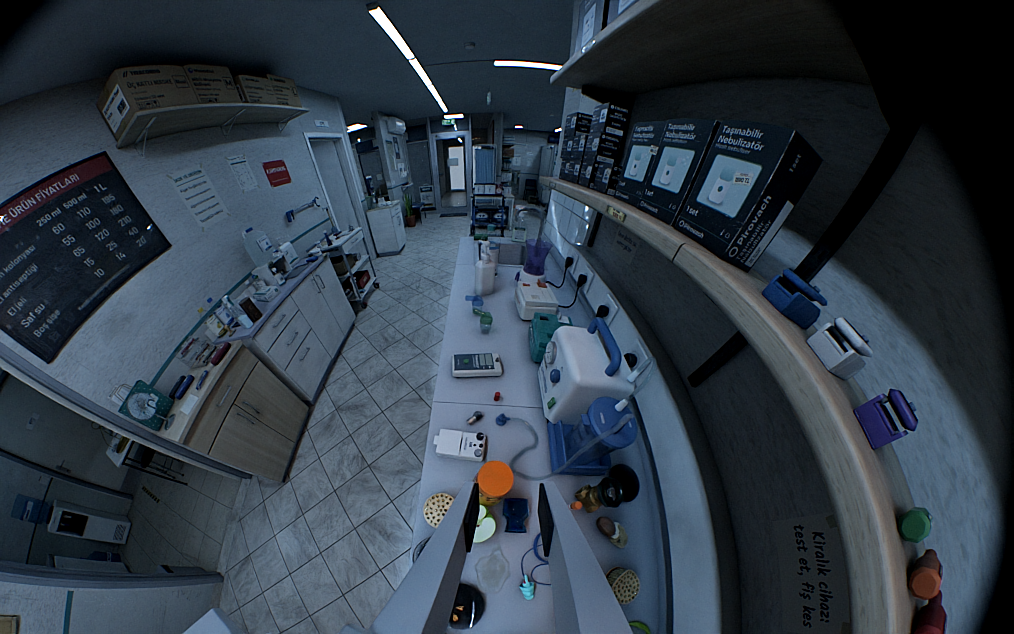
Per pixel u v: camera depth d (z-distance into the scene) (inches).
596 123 8.73
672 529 10.97
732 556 6.40
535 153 179.24
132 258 16.59
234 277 43.54
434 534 2.88
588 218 24.55
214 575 39.50
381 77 37.36
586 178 13.32
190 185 21.04
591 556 1.98
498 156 134.39
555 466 17.98
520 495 17.90
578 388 14.72
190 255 29.10
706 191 3.86
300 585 41.97
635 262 17.21
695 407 11.88
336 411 67.46
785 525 3.88
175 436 25.48
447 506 16.80
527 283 28.39
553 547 2.69
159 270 23.23
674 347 13.90
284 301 47.78
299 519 50.82
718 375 9.61
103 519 34.58
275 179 43.07
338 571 43.98
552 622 12.33
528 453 19.71
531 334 25.06
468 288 34.71
